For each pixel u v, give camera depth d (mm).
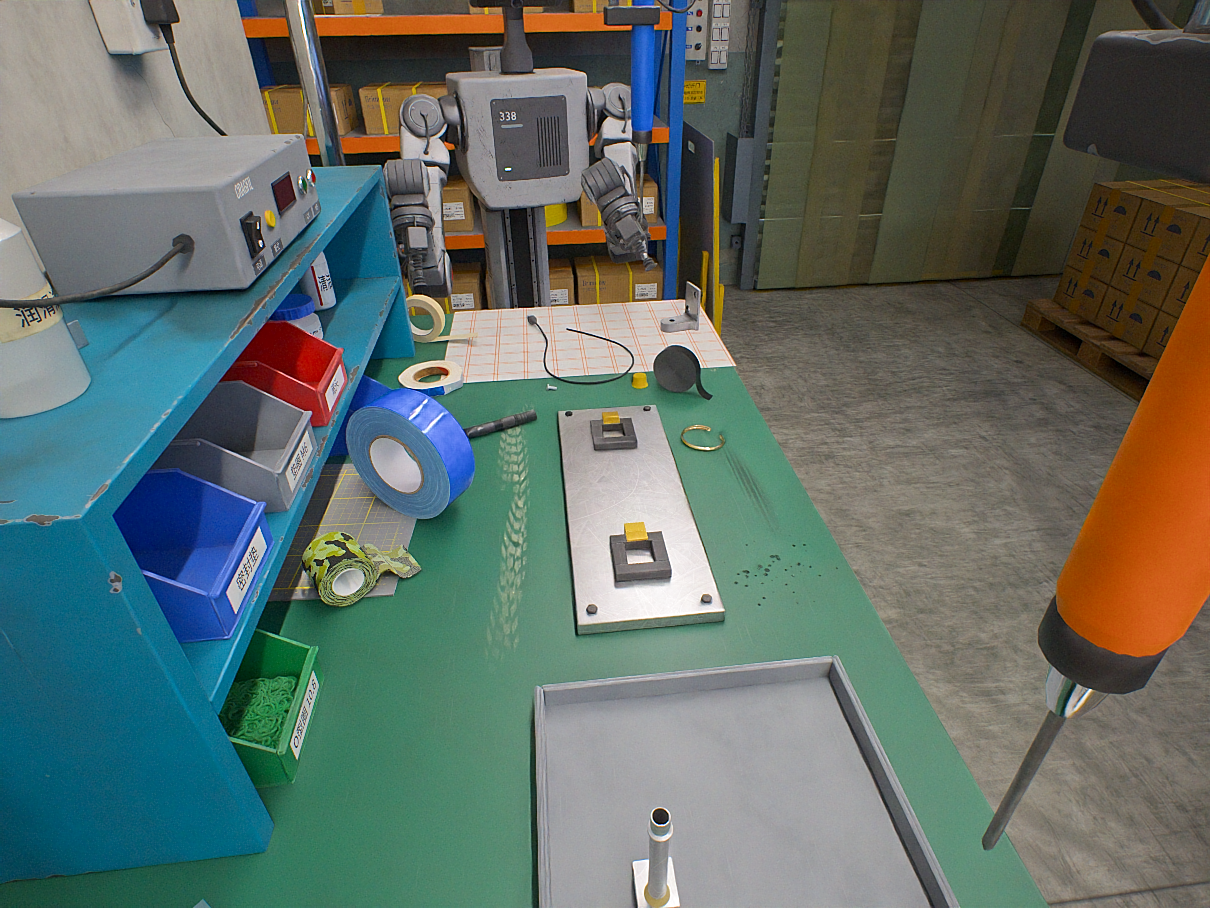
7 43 569
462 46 3141
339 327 909
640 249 1240
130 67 743
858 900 449
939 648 1711
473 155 1524
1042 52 3389
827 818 495
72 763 409
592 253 3726
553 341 1199
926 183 3655
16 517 318
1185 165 134
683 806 503
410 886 463
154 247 529
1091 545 219
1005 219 3798
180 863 477
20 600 340
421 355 1161
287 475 580
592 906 448
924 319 3455
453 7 3057
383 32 2539
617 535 724
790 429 2589
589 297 3233
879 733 555
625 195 1233
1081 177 3734
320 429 691
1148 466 196
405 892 460
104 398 414
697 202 3022
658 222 3097
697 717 566
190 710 398
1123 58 147
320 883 465
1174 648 1702
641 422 939
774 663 584
